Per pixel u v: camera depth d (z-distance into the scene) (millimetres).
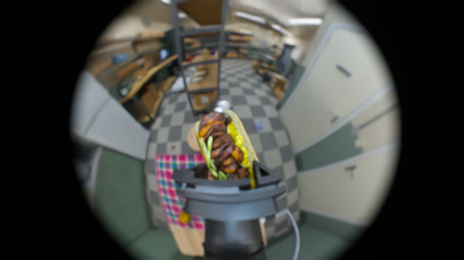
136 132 625
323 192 418
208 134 112
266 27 1443
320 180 560
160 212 412
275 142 1337
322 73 418
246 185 64
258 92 1911
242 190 70
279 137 1393
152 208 382
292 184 991
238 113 1508
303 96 926
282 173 1091
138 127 681
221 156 107
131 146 477
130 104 635
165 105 1420
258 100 1757
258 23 1281
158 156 345
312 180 718
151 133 1066
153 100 1119
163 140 1074
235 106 1578
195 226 178
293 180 1028
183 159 381
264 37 2094
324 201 323
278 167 1138
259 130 1403
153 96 1100
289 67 2639
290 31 1095
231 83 1957
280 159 1204
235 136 136
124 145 338
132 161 453
